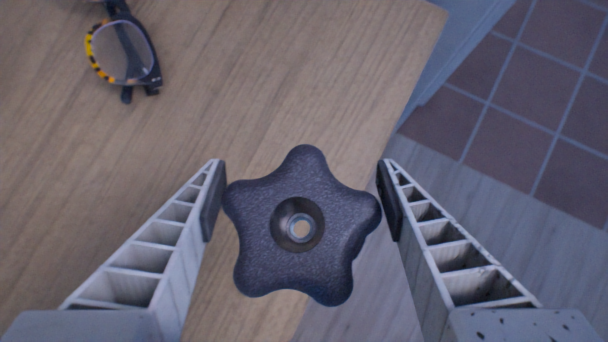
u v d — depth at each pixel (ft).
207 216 0.364
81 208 0.981
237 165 0.983
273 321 0.920
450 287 0.285
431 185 3.394
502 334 0.224
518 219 3.319
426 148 3.447
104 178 0.991
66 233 0.973
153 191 0.981
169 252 0.305
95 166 0.997
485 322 0.231
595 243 3.264
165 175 0.986
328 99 1.001
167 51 1.040
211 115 1.006
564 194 3.337
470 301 0.299
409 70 1.005
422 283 0.304
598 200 3.318
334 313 3.258
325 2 1.044
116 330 0.226
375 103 0.994
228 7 1.053
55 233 0.974
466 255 0.320
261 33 1.037
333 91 1.004
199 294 0.936
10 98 1.036
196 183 0.409
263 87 1.013
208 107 1.010
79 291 0.264
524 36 3.575
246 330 0.919
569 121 3.435
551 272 3.241
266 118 0.999
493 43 3.576
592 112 3.439
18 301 0.951
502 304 0.255
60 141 1.012
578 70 3.505
